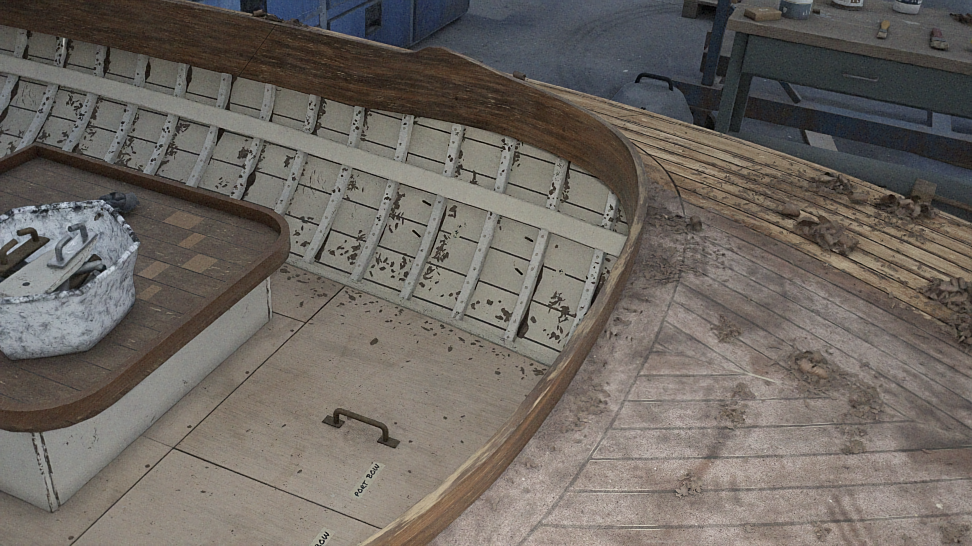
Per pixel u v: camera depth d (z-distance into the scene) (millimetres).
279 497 1667
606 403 1109
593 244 2098
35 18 2528
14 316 1521
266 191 2487
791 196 1666
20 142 2693
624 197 1683
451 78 2056
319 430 1821
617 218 2113
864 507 993
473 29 5416
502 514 962
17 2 2523
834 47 3021
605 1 6100
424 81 2103
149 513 1615
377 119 2392
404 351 2053
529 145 2209
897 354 1234
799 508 987
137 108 2658
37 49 2766
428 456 1781
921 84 2983
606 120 1952
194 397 1877
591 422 1083
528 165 2218
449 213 2304
